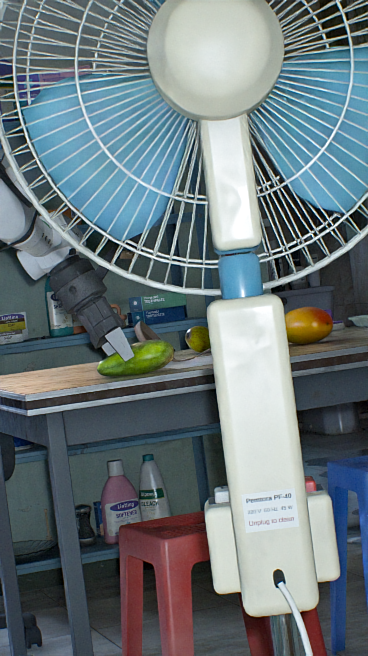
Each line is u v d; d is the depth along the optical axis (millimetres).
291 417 1577
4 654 4399
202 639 4283
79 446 4976
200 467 5420
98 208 1656
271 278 9037
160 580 3095
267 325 1573
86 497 5332
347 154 1641
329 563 1638
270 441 1577
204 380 3056
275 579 1561
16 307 5271
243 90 1446
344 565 3958
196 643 4246
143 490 5207
